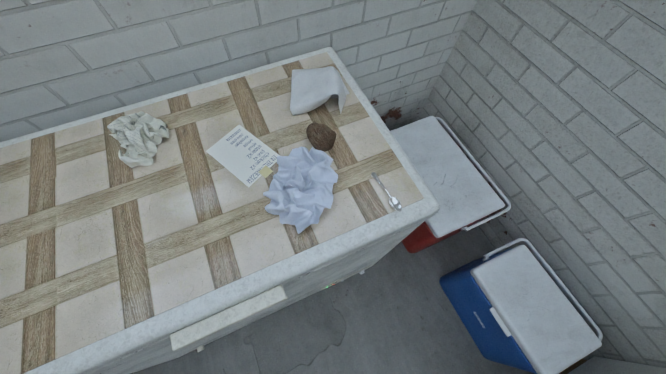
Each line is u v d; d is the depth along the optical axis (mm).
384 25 896
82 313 459
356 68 1012
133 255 503
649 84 654
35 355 432
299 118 649
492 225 1322
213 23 671
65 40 579
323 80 625
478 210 1058
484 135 1165
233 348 1168
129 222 531
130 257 501
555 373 848
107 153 603
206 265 495
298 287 727
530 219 1107
